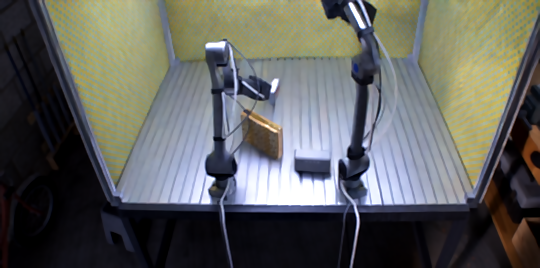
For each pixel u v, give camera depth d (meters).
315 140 1.576
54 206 2.346
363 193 1.338
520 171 1.908
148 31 1.773
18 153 2.361
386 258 2.060
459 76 1.448
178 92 1.904
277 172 1.460
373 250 2.103
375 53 1.035
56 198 2.344
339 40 1.986
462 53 1.411
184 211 1.360
